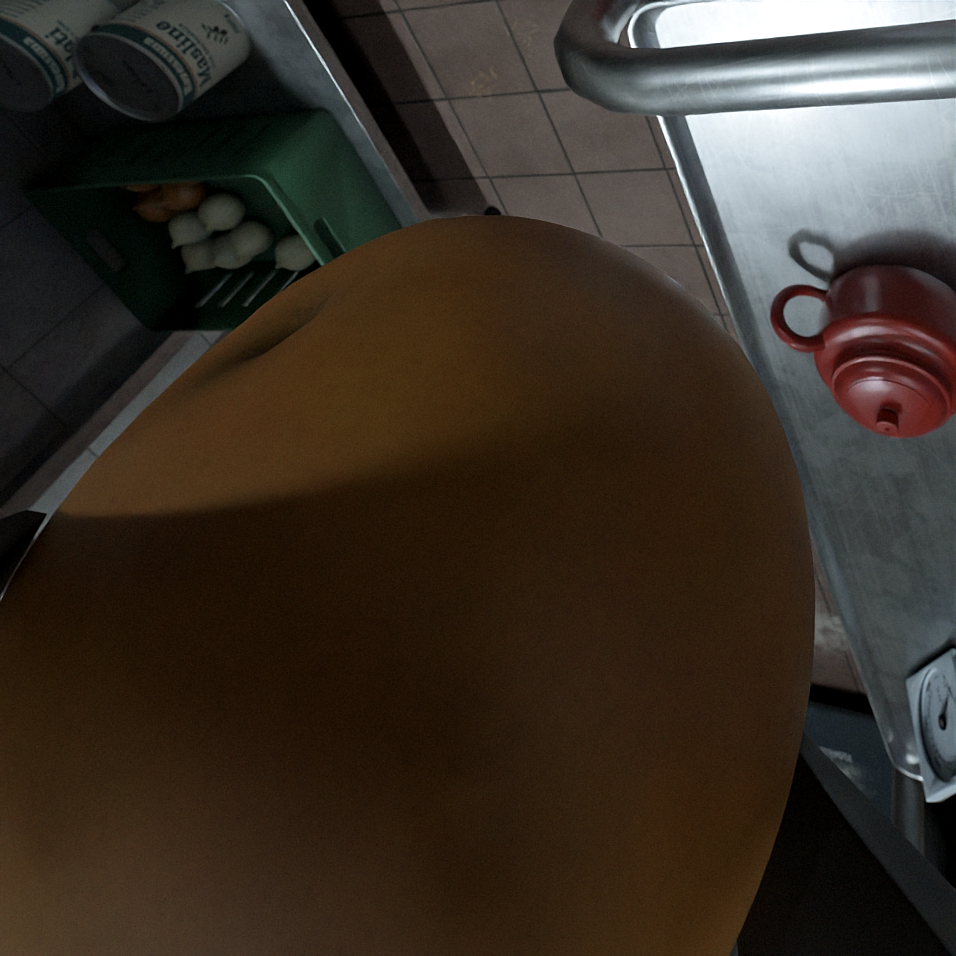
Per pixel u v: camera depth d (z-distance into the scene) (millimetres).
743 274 507
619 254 92
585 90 318
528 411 69
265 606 59
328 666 58
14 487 1581
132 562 63
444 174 1845
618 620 64
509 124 1708
